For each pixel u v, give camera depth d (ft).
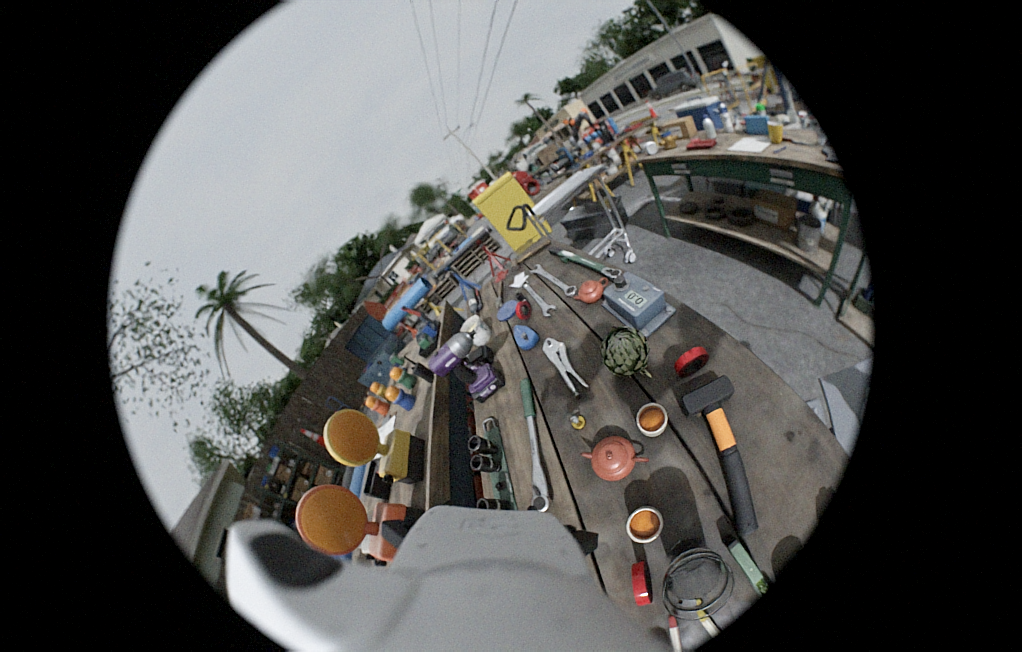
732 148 1.179
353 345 12.826
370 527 1.006
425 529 0.241
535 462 1.297
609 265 2.206
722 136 1.437
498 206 10.129
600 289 1.921
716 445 0.599
